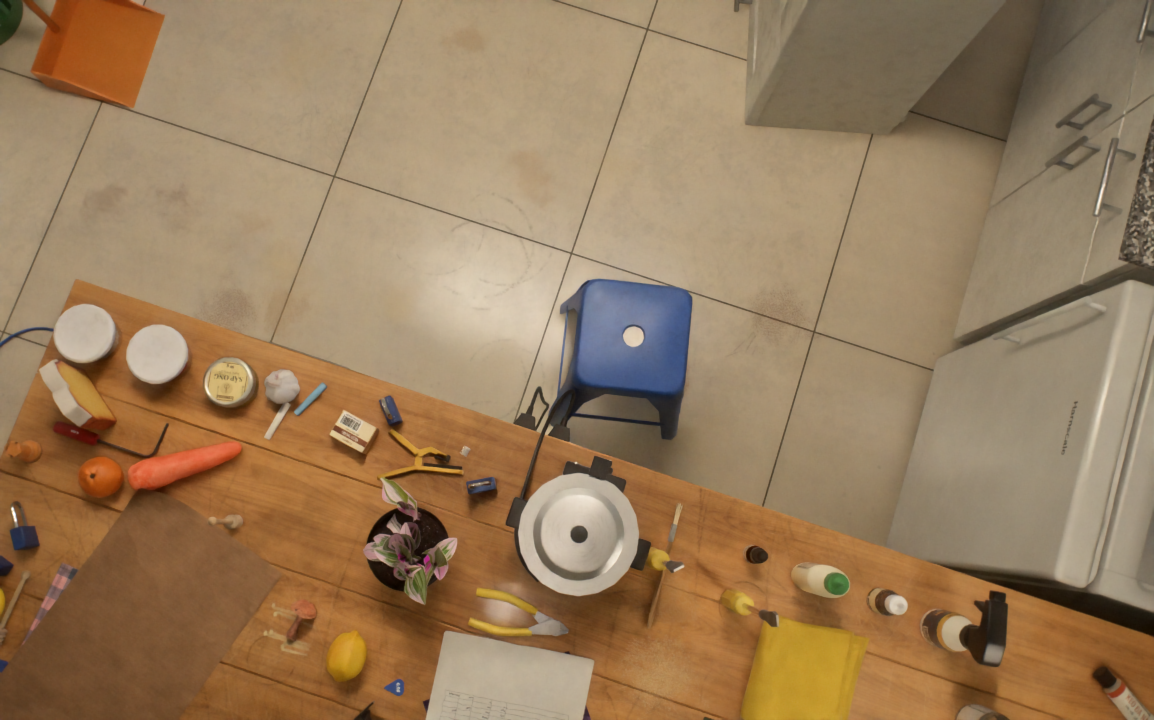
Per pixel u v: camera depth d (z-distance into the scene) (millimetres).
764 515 1485
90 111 2480
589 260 2429
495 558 1472
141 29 2511
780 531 1482
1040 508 1614
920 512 2131
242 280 2415
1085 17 2141
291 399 1479
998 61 2520
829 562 1475
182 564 1466
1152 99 1710
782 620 1440
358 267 2422
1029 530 1626
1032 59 2392
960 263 2436
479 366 2386
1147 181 1594
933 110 2498
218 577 1463
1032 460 1696
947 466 2065
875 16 1927
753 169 2470
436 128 2480
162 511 1475
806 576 1379
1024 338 1892
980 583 1472
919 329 2409
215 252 2425
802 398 2380
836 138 2484
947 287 2426
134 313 1526
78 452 1492
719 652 1453
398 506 1361
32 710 1431
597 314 1950
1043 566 1544
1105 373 1553
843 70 2159
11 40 2508
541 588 1466
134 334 1521
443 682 1433
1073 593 1612
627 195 2456
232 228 2435
